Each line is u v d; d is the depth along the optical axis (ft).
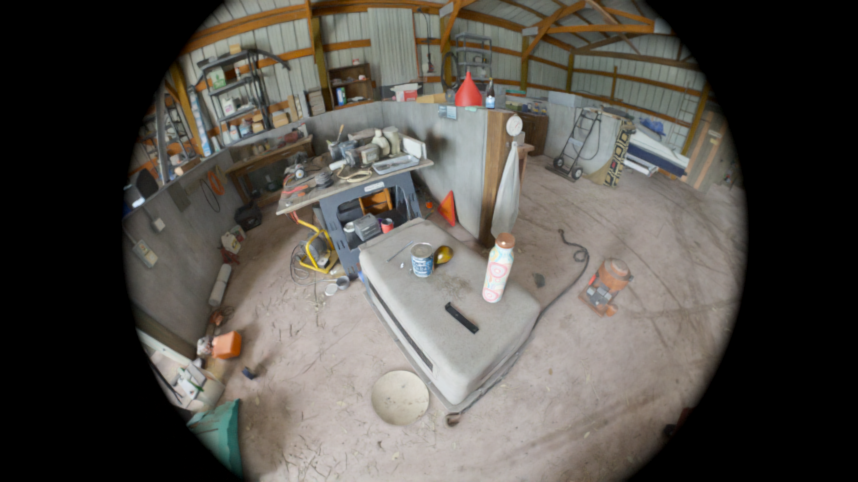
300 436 2.307
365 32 8.399
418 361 2.690
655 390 2.263
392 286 2.712
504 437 2.415
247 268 5.720
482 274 2.794
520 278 5.161
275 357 3.498
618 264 3.647
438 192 7.866
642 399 2.242
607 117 7.959
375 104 10.350
